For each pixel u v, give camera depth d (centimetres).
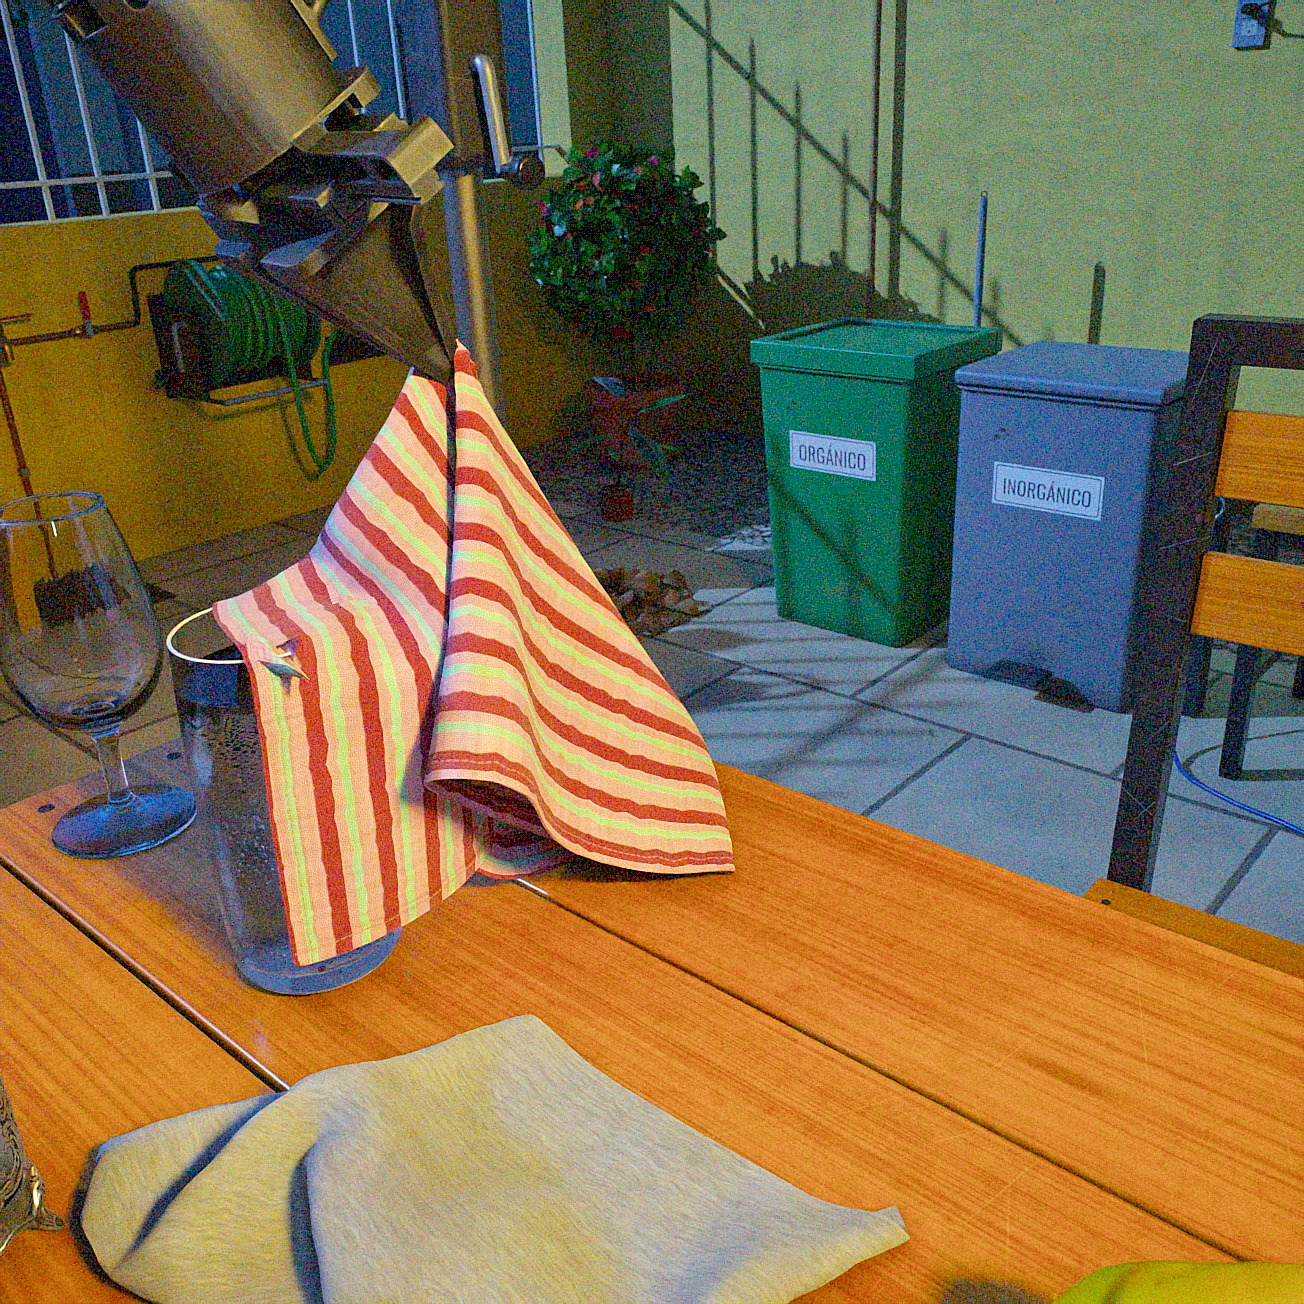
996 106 325.4
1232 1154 36.9
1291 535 177.8
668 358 430.4
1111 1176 36.3
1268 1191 35.6
